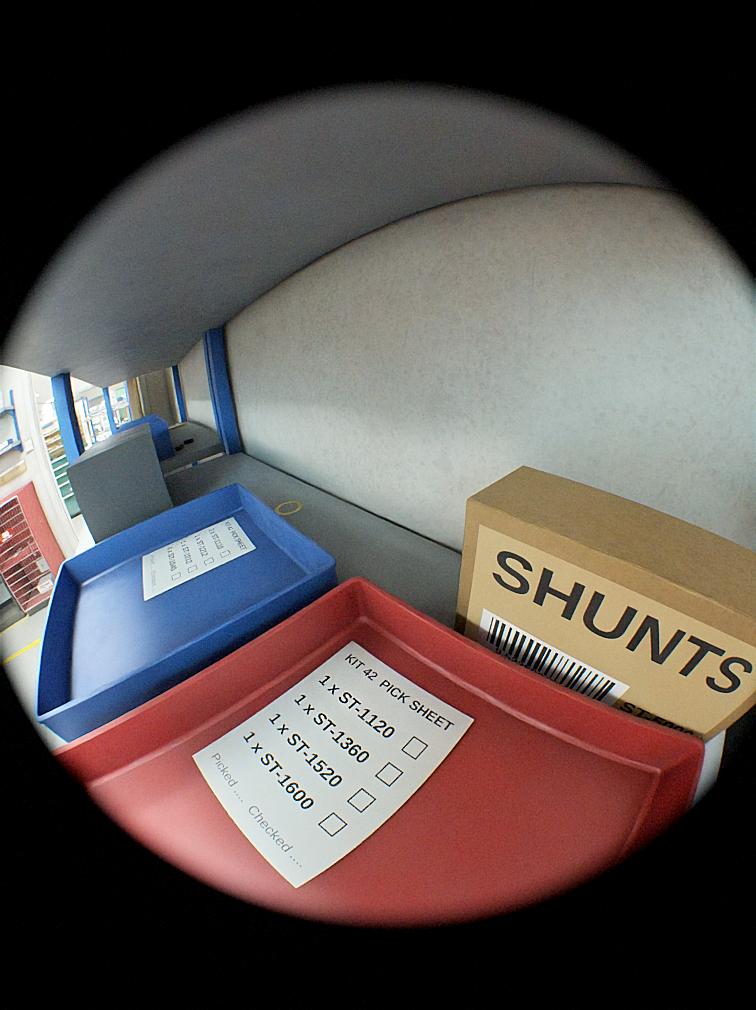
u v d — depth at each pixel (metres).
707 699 0.063
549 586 0.128
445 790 0.107
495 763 0.118
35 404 1.003
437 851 0.074
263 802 0.094
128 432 0.400
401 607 0.185
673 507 0.149
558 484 0.161
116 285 0.148
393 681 0.175
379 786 0.110
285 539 0.302
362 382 0.325
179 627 0.208
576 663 0.126
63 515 1.412
